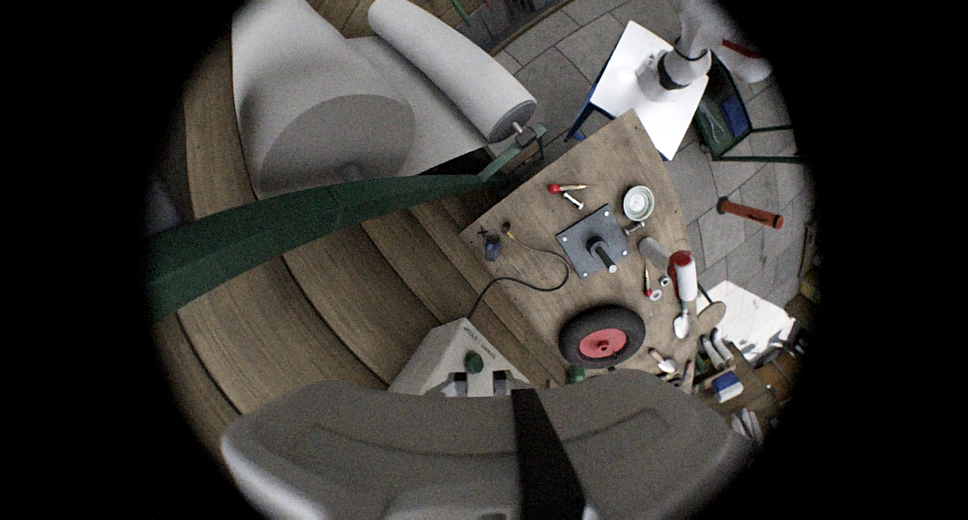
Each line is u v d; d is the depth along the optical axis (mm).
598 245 412
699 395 896
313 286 202
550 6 567
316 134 95
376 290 289
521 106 304
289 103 62
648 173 331
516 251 551
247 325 104
